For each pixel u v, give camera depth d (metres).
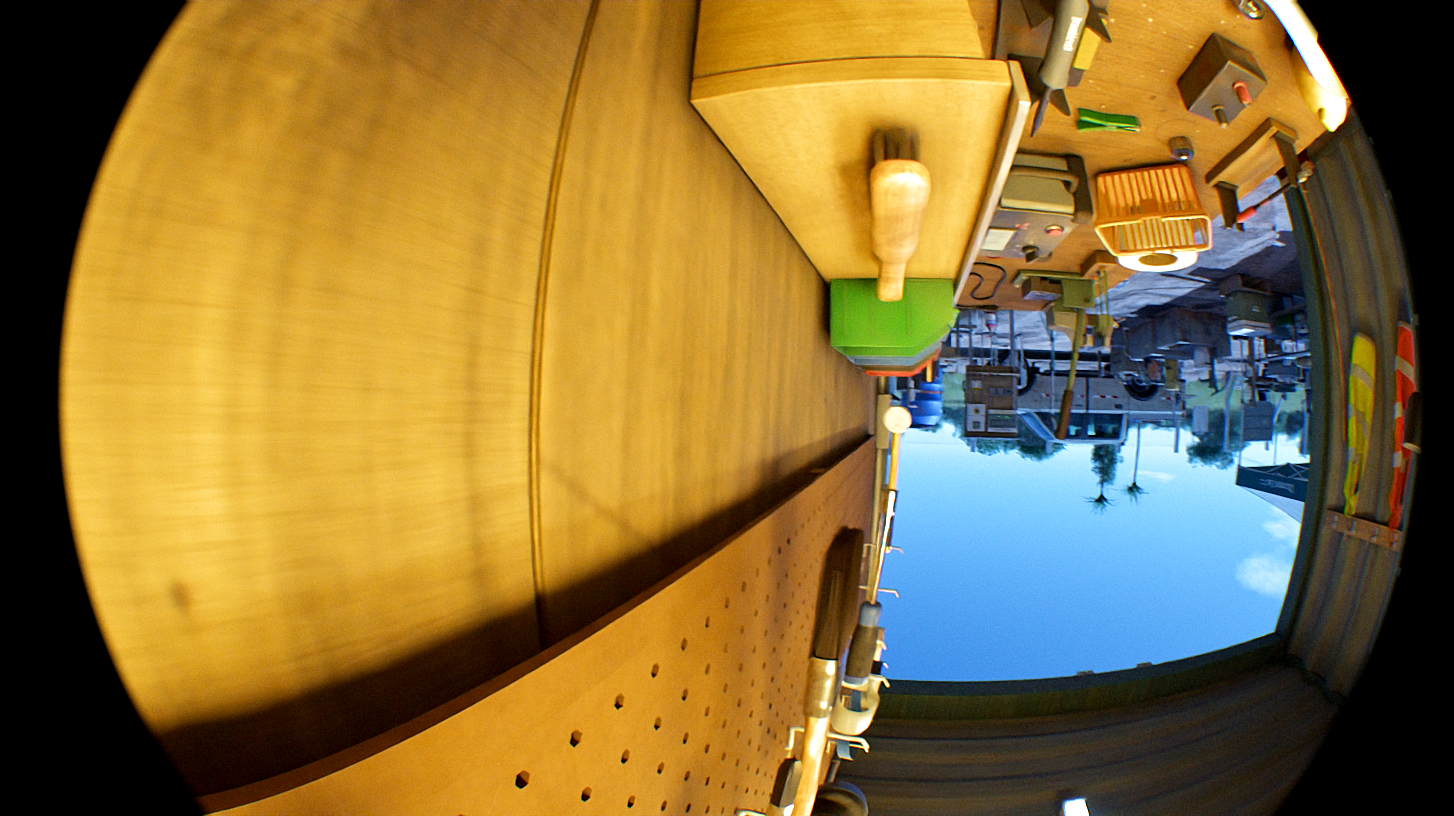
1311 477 1.052
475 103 0.101
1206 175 0.375
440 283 0.102
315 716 0.056
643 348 0.197
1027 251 0.597
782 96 0.206
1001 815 0.935
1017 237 0.568
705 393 0.258
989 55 0.325
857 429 1.012
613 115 0.164
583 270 0.157
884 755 1.372
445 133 0.095
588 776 0.117
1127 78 0.283
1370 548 0.465
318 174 0.064
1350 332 0.757
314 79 0.055
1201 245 0.443
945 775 1.212
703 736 0.205
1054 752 1.167
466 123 0.100
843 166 0.277
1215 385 4.101
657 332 0.208
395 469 0.090
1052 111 0.384
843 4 0.190
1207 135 0.301
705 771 0.207
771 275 0.372
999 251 0.627
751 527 0.271
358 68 0.064
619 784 0.132
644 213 0.192
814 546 0.462
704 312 0.254
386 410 0.088
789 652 0.382
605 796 0.123
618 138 0.169
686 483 0.238
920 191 0.225
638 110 0.180
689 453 0.241
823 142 0.249
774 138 0.248
